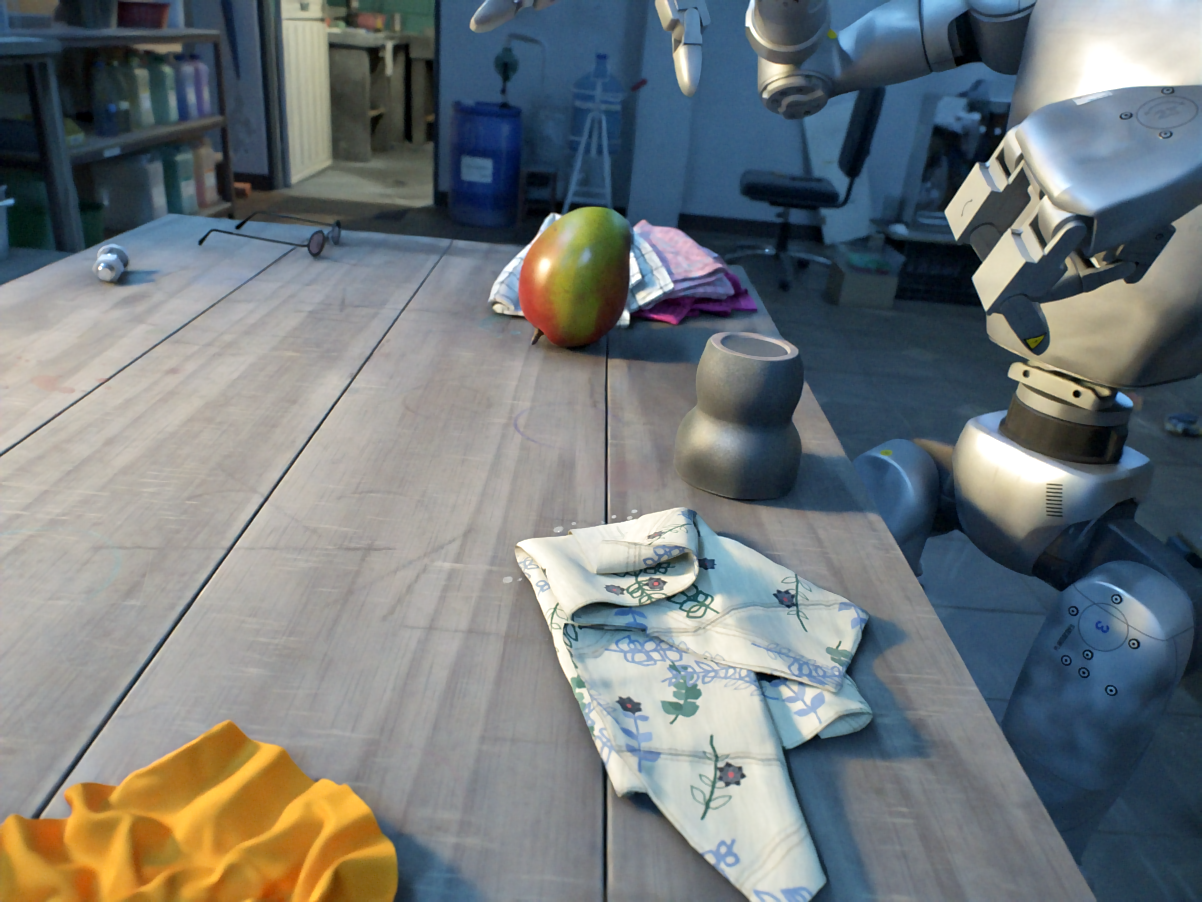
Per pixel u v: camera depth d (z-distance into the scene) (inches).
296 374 29.22
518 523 21.85
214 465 23.15
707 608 18.25
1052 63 24.96
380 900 12.15
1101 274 18.31
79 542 19.47
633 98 194.15
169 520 20.59
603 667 16.67
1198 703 65.29
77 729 14.64
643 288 38.24
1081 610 26.59
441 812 13.76
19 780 13.62
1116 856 51.80
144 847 12.47
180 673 16.03
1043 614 74.23
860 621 18.73
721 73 191.77
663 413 28.99
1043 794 27.49
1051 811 27.46
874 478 33.02
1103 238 16.10
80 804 12.62
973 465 29.71
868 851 13.82
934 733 16.38
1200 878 50.90
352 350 31.69
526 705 16.08
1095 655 26.08
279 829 12.51
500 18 25.16
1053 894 13.41
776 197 159.34
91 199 156.01
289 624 17.56
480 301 38.47
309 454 24.17
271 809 13.42
